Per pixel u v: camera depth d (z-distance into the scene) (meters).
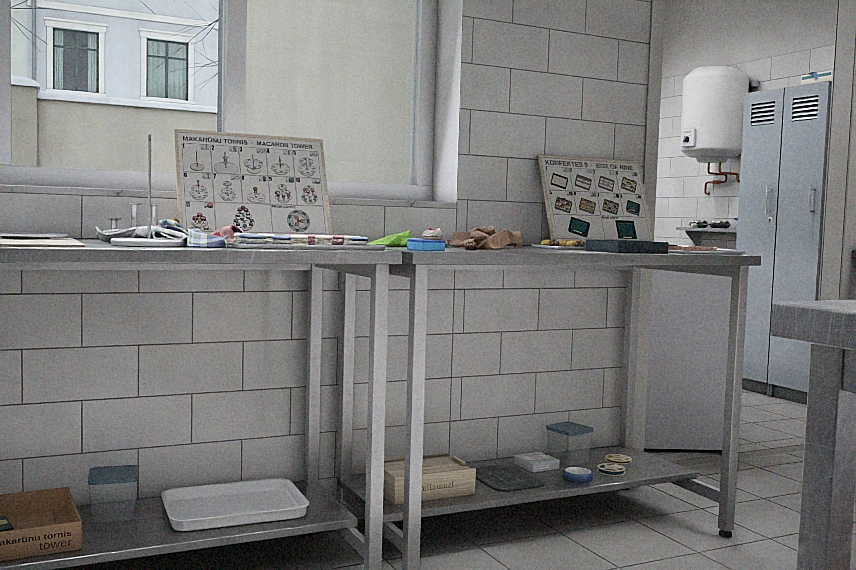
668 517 2.852
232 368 2.525
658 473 2.808
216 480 2.530
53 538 2.006
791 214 4.804
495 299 2.905
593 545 2.583
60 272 2.298
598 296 3.095
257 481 2.496
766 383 5.022
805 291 4.721
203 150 2.397
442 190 2.906
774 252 4.917
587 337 3.088
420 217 2.756
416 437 2.168
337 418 2.685
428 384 2.817
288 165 2.496
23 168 2.409
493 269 2.822
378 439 2.121
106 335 2.362
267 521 2.255
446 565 2.402
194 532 2.170
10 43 2.370
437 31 2.933
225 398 2.523
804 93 4.719
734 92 5.414
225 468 2.540
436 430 2.844
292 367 2.607
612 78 3.046
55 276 2.293
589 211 2.937
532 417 3.010
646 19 3.091
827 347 0.912
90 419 2.361
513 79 2.868
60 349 2.313
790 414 4.504
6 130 2.382
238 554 2.437
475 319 2.876
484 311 2.889
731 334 2.649
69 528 2.021
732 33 5.773
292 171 2.497
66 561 1.984
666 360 3.646
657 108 3.136
